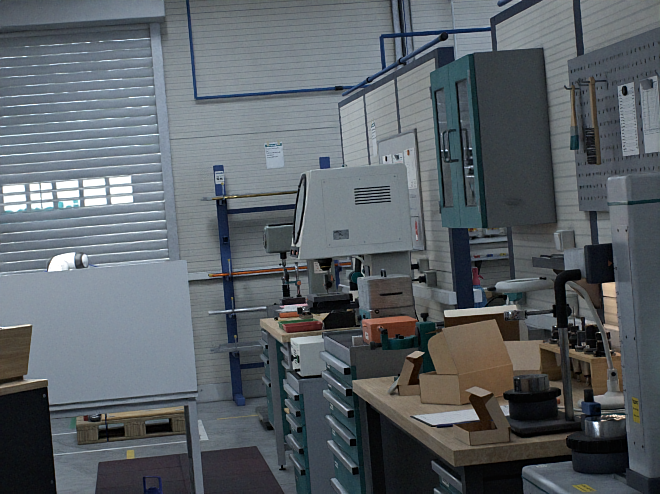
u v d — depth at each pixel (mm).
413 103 7916
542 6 5424
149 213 12421
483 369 4555
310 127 12635
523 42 5713
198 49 12506
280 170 12607
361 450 5386
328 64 12647
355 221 7286
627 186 3040
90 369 6975
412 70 7868
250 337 12596
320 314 8942
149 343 7006
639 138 4477
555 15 5275
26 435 6166
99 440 10698
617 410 4098
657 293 3048
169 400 7037
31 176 12293
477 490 3740
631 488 3218
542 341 4917
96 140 12357
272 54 12585
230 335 12423
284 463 8965
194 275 12488
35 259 12313
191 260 12524
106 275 6977
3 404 6077
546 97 5460
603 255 3181
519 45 5772
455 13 12780
